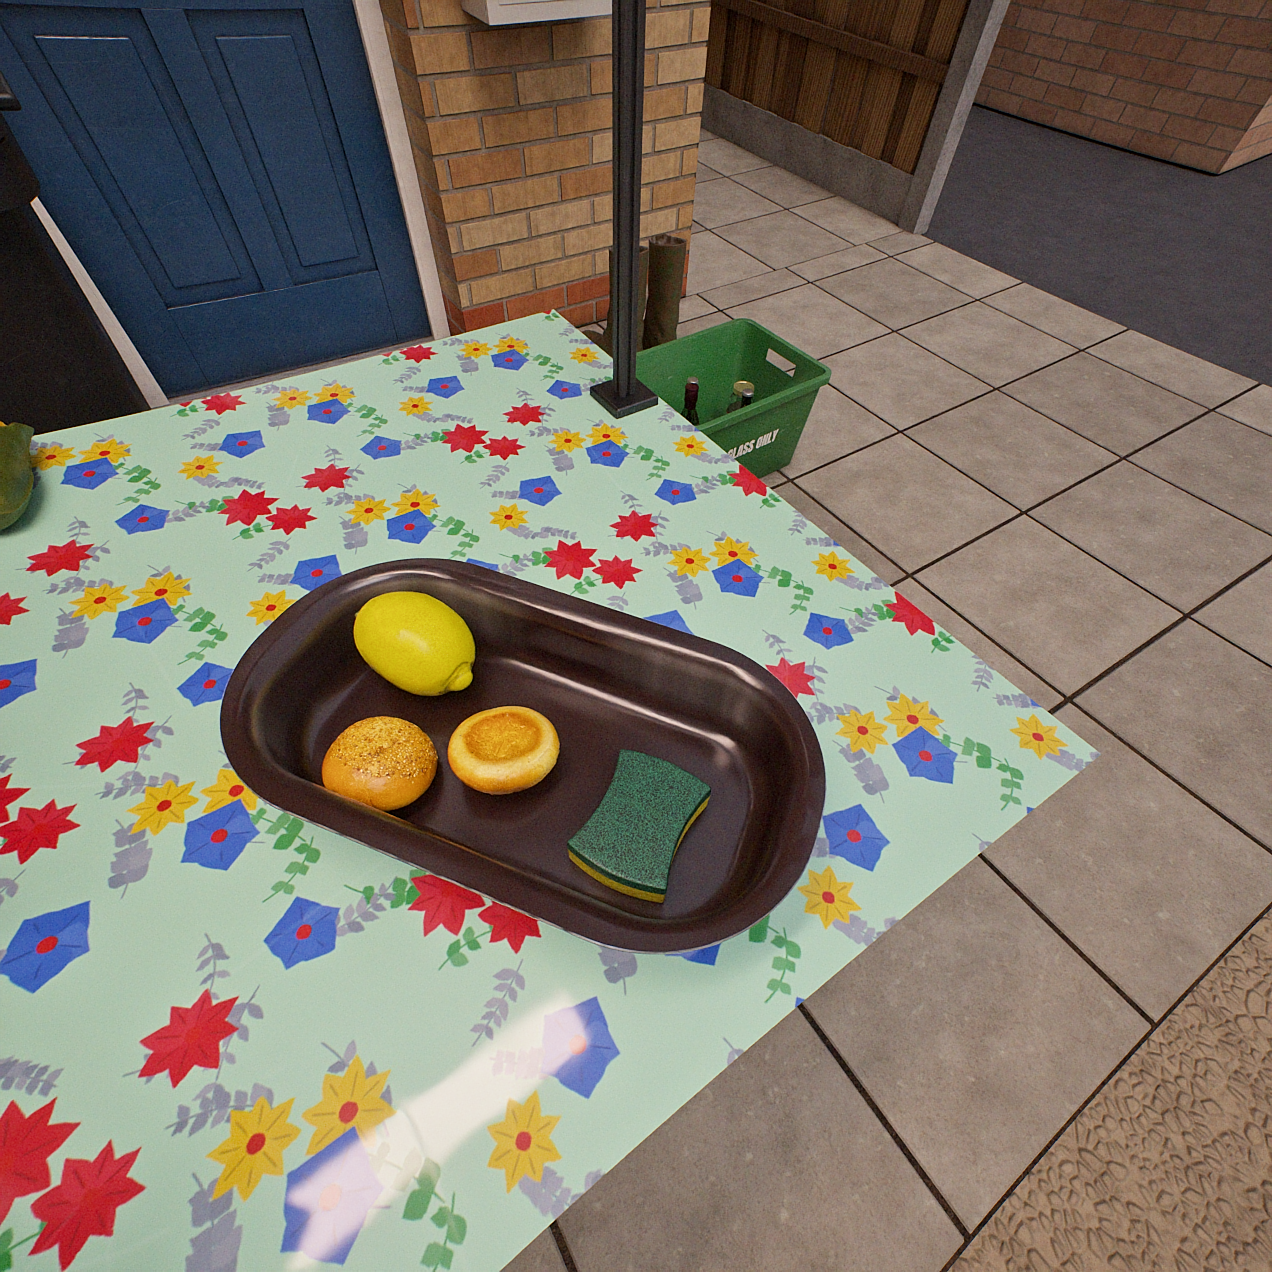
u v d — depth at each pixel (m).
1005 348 2.371
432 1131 0.358
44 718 0.499
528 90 1.810
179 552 0.608
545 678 0.534
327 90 1.727
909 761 0.506
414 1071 0.373
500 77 1.758
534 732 0.465
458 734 0.459
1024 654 1.523
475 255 2.003
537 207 2.016
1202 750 1.385
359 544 0.624
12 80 1.478
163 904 0.423
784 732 0.443
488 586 0.506
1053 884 1.200
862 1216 0.914
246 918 0.419
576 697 0.525
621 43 0.541
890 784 0.493
